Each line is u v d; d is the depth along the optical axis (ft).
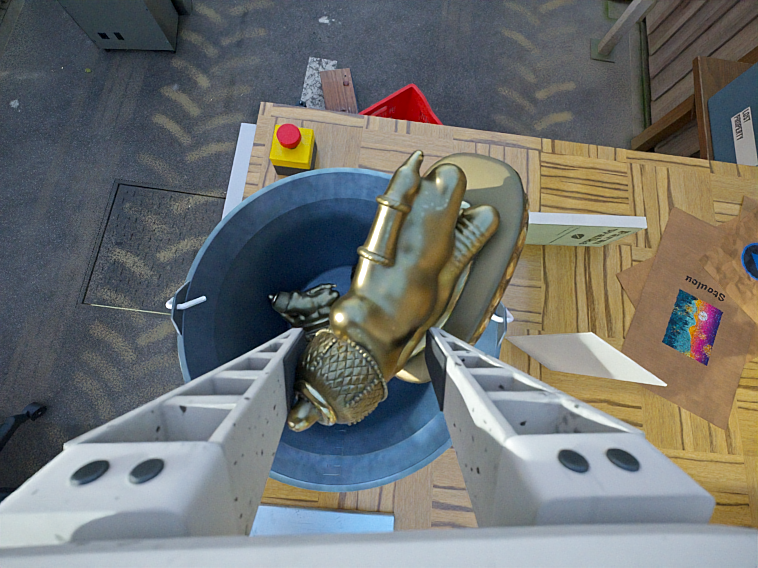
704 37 4.653
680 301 1.912
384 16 5.597
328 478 0.932
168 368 4.276
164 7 4.859
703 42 4.658
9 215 4.526
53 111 4.865
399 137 2.009
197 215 4.715
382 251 0.329
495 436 0.190
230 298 1.176
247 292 1.283
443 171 0.332
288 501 1.583
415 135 2.019
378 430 1.188
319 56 5.356
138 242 4.583
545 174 2.026
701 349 1.863
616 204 2.018
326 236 1.453
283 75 5.242
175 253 4.585
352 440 1.140
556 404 0.223
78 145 4.788
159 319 4.388
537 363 1.794
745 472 1.753
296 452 1.008
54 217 4.561
